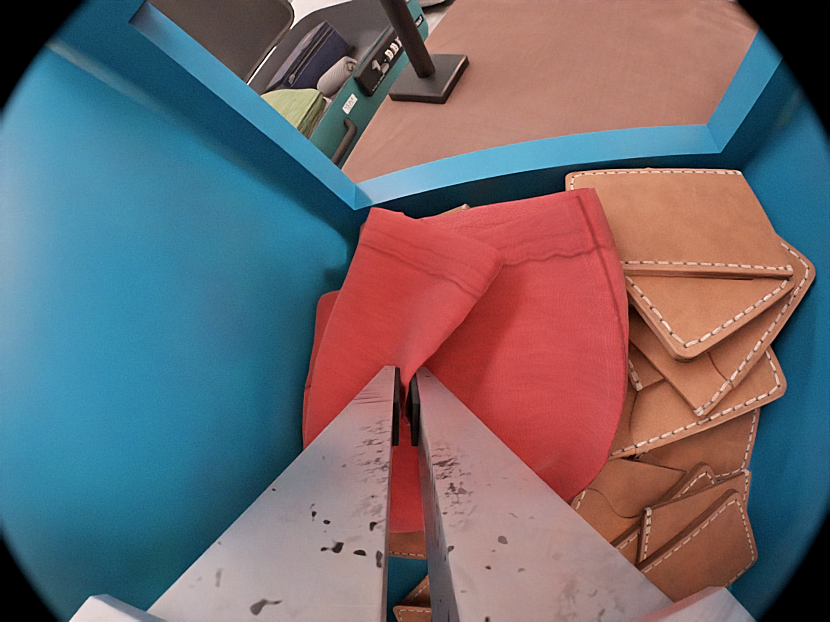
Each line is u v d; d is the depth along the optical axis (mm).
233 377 114
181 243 95
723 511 87
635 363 107
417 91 221
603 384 95
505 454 53
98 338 66
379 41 365
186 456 89
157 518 73
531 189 155
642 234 100
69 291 59
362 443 57
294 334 152
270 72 524
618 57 166
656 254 93
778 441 88
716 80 132
